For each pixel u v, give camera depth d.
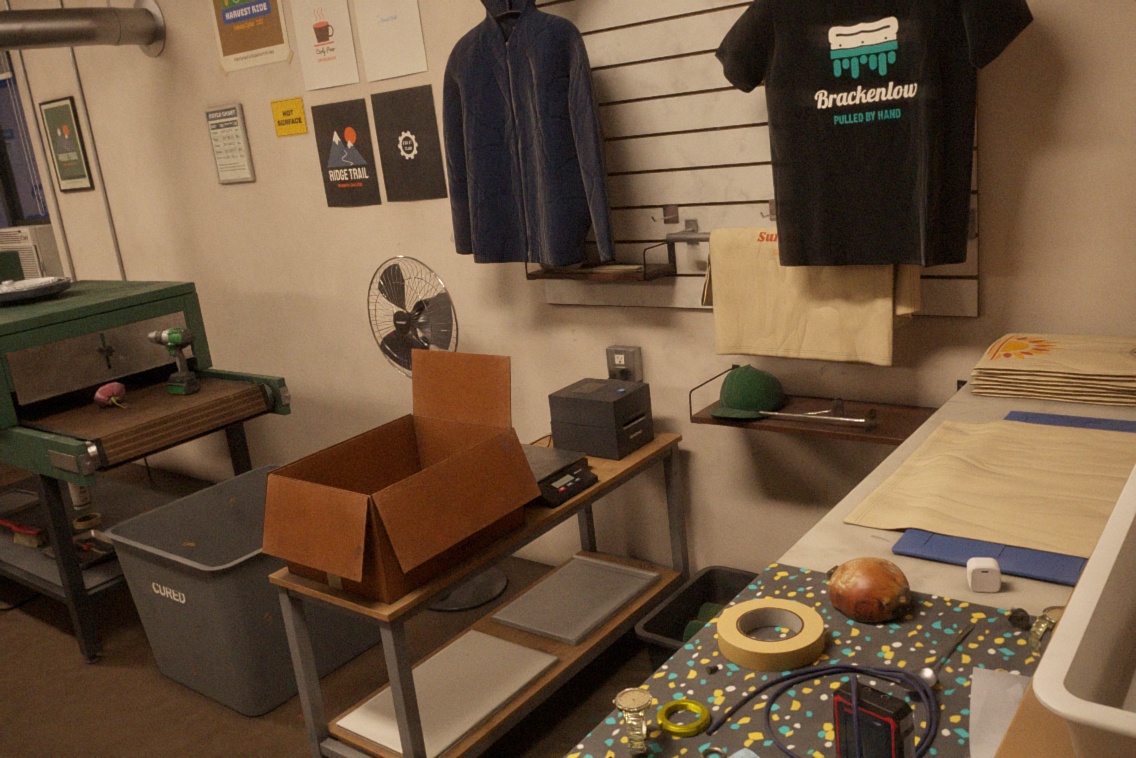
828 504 2.746
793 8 2.160
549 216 2.699
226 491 3.286
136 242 4.688
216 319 4.436
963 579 1.297
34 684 3.103
